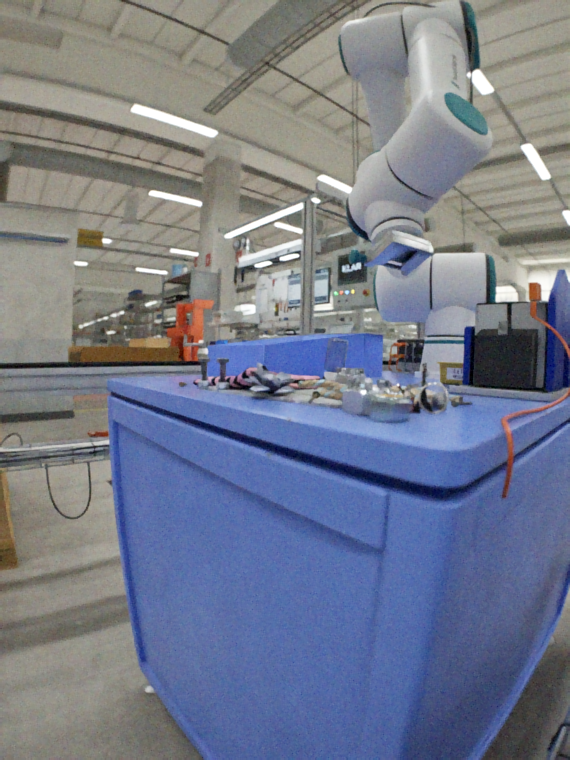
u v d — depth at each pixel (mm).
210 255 5660
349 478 293
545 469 417
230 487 443
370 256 665
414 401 414
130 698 820
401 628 252
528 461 350
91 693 807
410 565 247
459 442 248
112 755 625
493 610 388
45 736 625
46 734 632
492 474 295
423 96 538
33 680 797
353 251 651
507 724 721
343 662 315
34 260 4516
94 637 1043
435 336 1079
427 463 238
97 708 760
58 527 1799
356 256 647
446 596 239
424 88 555
